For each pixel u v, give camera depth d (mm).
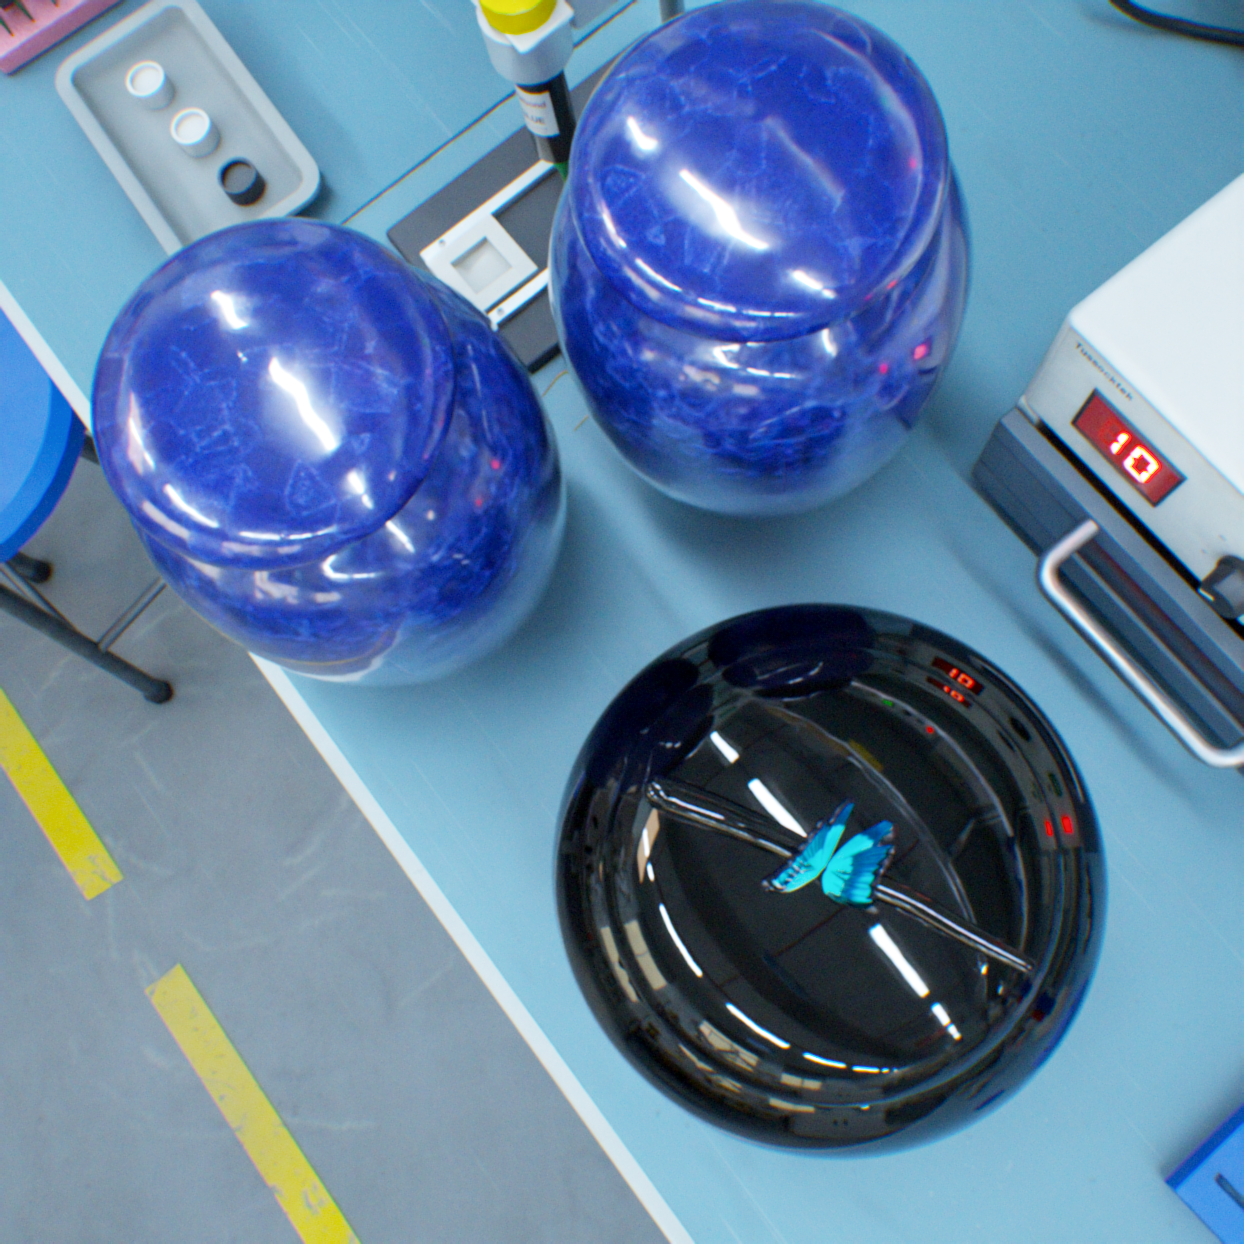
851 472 495
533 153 677
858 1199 554
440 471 426
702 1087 442
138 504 401
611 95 408
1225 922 561
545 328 654
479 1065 1338
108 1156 1364
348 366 391
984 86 665
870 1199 553
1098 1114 550
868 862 379
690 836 430
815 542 622
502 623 507
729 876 421
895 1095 421
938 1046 414
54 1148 1373
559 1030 585
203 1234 1334
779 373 424
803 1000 412
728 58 397
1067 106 657
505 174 676
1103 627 596
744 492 495
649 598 625
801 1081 420
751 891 418
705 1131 568
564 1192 1300
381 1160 1329
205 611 451
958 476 620
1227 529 456
